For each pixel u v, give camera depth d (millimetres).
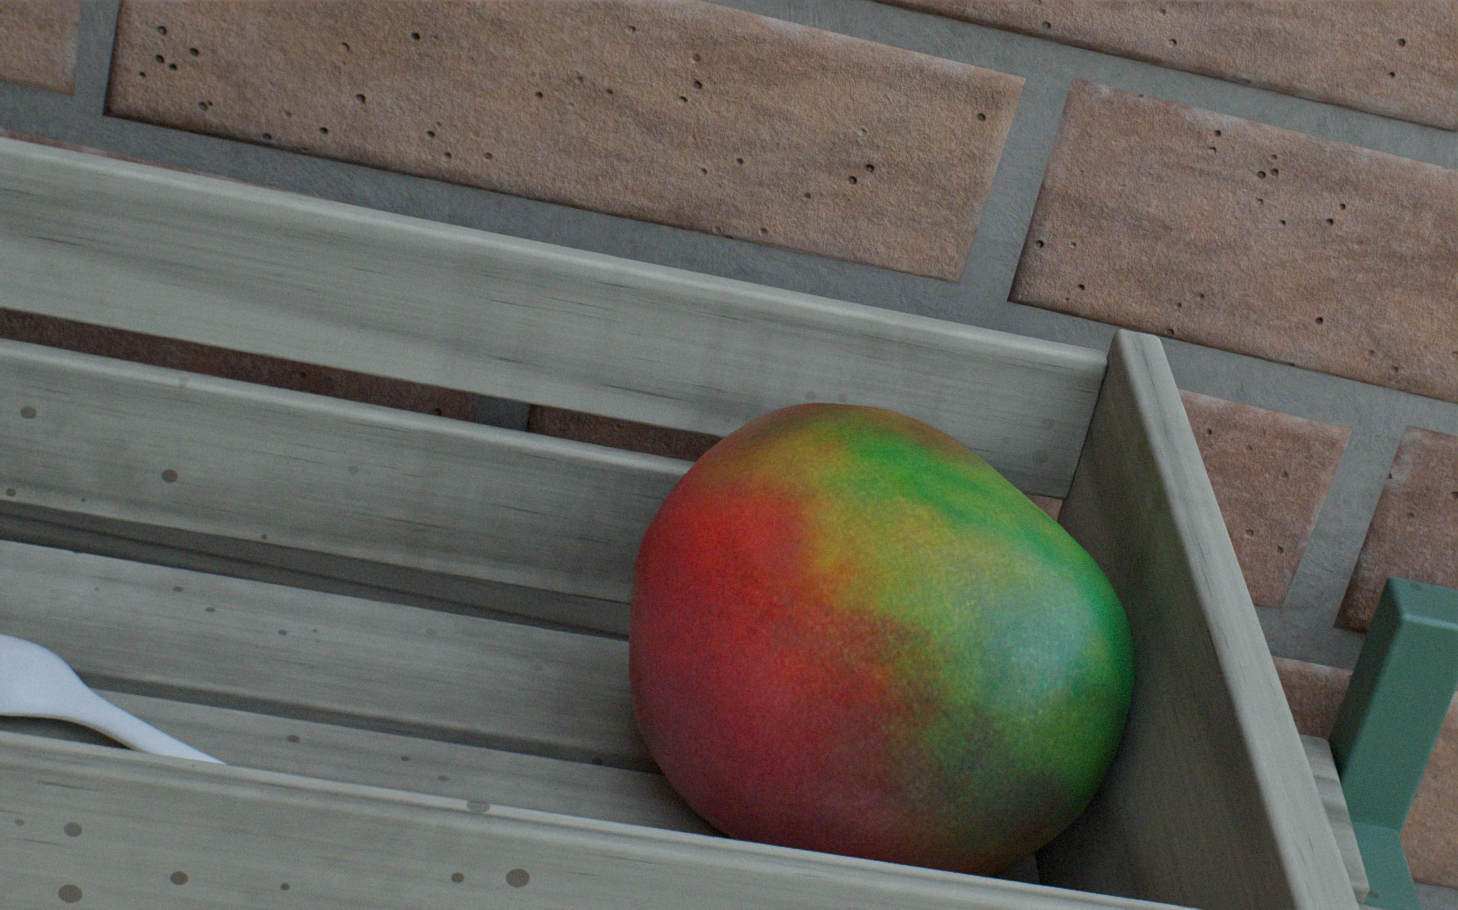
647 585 589
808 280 696
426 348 633
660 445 708
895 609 553
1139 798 558
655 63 668
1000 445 662
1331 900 457
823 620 557
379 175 676
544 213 684
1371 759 722
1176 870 523
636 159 678
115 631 613
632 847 431
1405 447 727
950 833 557
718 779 573
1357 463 729
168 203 610
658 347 640
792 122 677
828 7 668
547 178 678
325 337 628
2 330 683
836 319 643
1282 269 703
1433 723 719
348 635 636
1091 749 557
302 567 678
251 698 606
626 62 668
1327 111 689
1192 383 716
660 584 584
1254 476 727
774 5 667
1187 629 549
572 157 676
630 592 666
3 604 610
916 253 694
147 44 656
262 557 677
